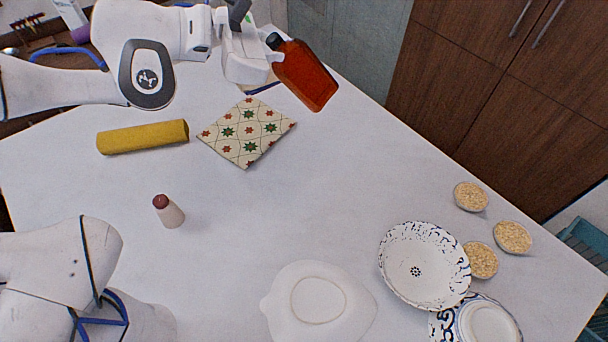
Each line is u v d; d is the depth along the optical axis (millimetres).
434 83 1460
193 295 783
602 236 1195
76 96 583
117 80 521
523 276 812
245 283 799
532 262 832
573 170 1172
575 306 772
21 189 951
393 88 1683
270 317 741
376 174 986
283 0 2069
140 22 513
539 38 1009
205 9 511
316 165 1004
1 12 1268
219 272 815
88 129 1085
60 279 431
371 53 1707
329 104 1157
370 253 844
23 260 424
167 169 993
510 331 673
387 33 1551
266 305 754
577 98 1044
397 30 1493
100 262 470
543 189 1305
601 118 1020
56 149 1036
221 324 746
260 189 954
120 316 545
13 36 1327
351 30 1736
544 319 755
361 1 1576
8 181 966
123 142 981
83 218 488
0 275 423
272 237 868
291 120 1086
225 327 743
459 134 1497
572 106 1067
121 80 516
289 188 956
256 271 816
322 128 1091
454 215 908
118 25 503
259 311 763
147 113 1128
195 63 1285
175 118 1115
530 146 1254
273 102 1162
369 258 837
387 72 1686
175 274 811
